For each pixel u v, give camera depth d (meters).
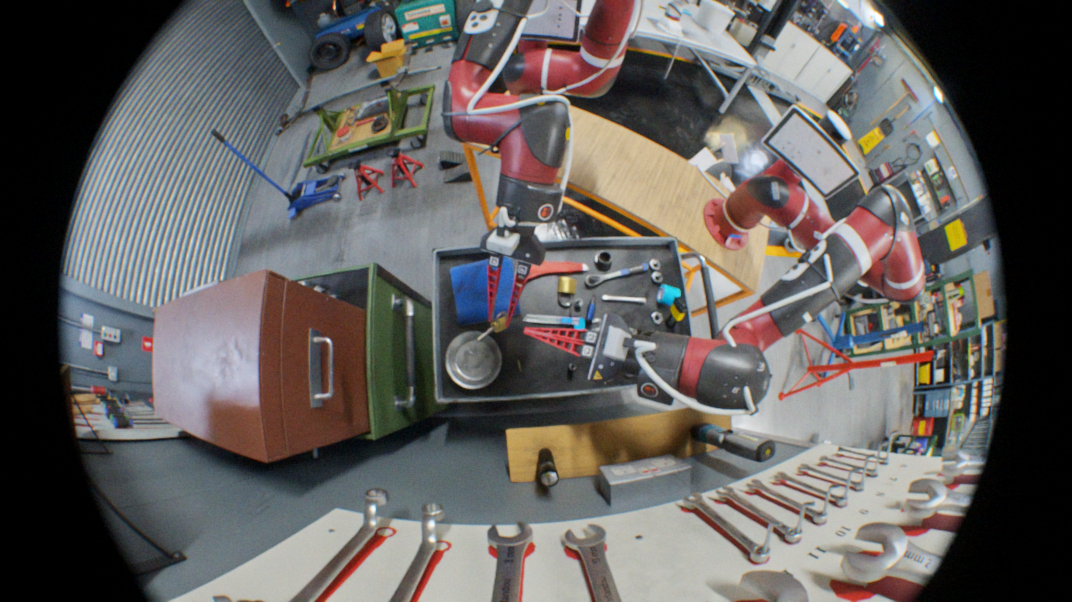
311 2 1.262
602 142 0.940
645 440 0.566
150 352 0.768
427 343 1.121
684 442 0.563
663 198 0.903
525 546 0.242
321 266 1.716
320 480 0.477
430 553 0.220
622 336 0.370
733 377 0.304
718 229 0.861
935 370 1.066
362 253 1.728
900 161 1.314
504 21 0.289
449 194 1.791
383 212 1.776
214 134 0.750
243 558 0.144
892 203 0.171
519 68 0.591
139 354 0.646
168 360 0.313
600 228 1.750
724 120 1.973
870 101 1.361
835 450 0.277
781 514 0.203
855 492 0.153
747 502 0.243
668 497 0.394
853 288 1.509
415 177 1.820
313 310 0.476
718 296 1.684
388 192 1.803
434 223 1.756
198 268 1.286
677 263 0.824
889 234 0.193
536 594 0.183
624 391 1.592
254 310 0.332
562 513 0.400
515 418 1.420
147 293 0.730
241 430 0.300
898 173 1.353
